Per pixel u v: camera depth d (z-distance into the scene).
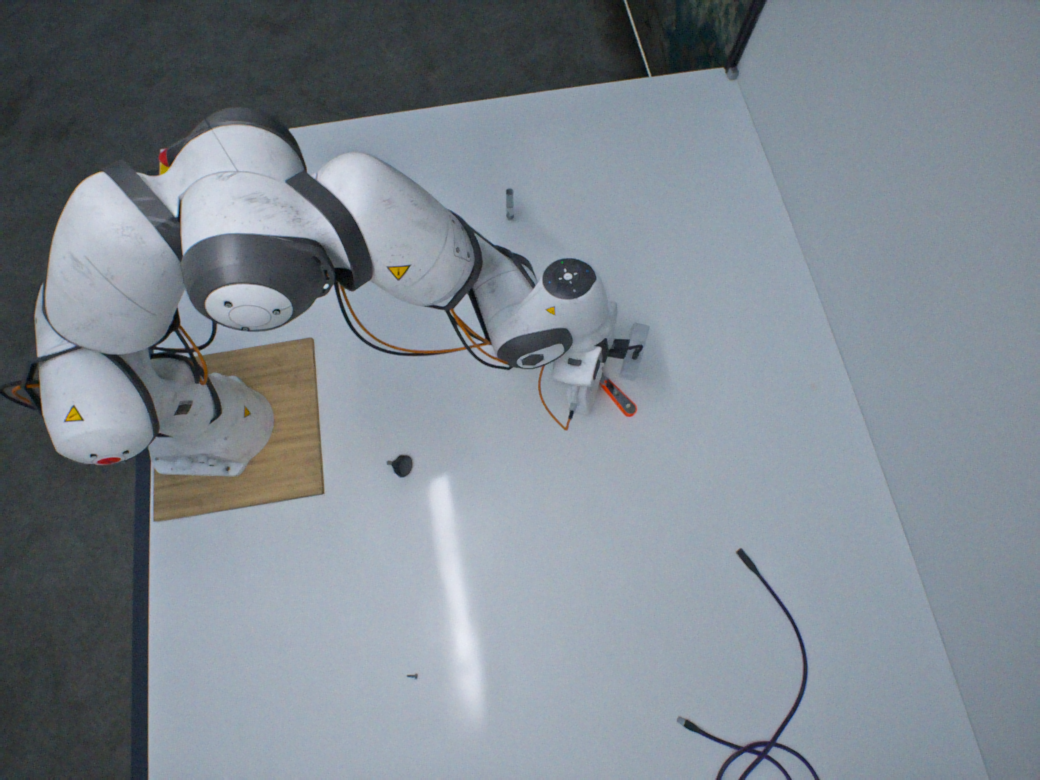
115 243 0.429
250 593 0.885
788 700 0.832
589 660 0.852
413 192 0.495
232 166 0.440
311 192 0.454
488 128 1.151
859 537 0.902
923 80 0.721
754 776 0.803
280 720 0.831
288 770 0.811
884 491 0.923
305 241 0.447
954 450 0.775
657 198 1.097
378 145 1.141
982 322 0.697
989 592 0.751
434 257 0.525
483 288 0.772
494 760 0.813
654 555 0.897
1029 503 0.671
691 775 0.804
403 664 0.853
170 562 0.900
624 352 0.839
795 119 1.009
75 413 0.563
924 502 0.849
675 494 0.926
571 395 0.846
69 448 0.568
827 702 0.831
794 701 0.832
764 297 1.031
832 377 0.984
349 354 1.005
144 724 0.832
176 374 0.726
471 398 0.978
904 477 0.884
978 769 0.801
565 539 0.906
